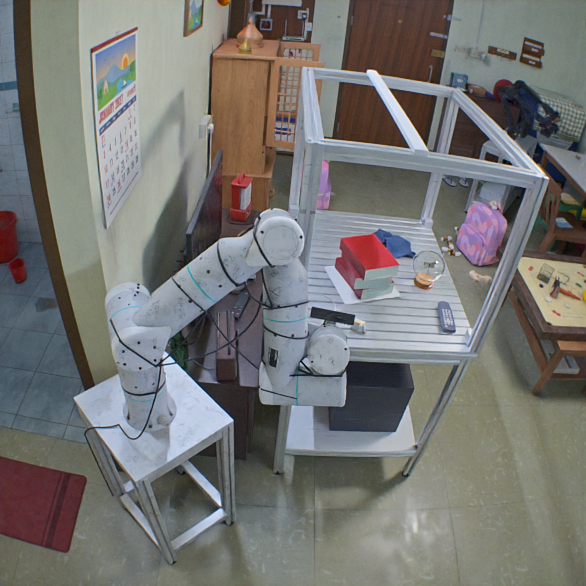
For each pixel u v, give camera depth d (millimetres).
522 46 4074
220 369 1698
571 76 4203
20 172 2867
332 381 1166
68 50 870
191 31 1820
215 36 2491
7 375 2276
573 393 2517
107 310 1101
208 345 1870
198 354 1829
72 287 1298
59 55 875
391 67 4382
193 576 1629
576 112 3949
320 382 1166
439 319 1649
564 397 2491
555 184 2947
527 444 2230
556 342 2248
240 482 2000
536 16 3829
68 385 2292
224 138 2737
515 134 3584
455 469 2112
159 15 1382
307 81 1551
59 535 1656
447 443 2231
